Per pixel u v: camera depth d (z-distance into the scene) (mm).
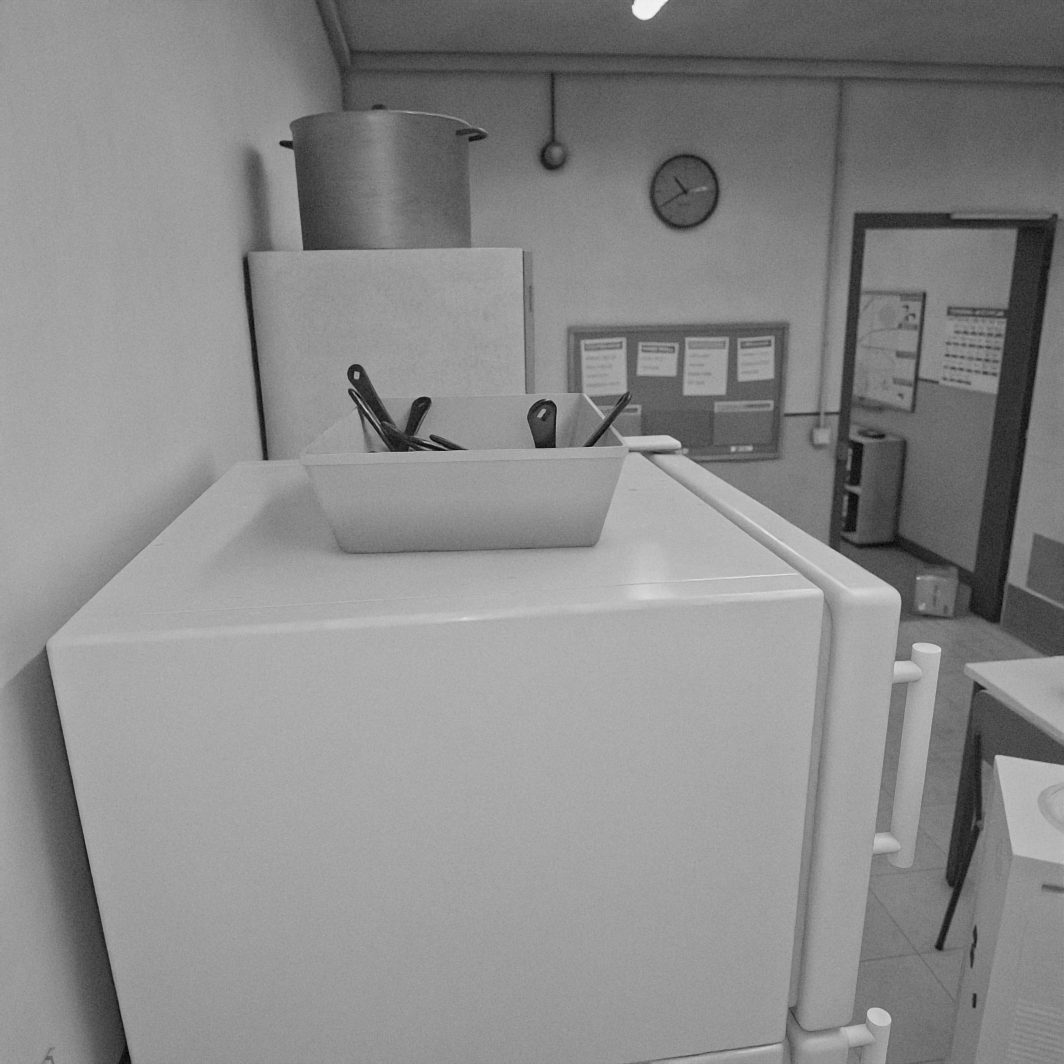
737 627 604
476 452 664
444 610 580
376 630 568
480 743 602
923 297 5534
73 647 544
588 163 3738
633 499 874
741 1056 718
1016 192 4026
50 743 608
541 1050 687
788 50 3544
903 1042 2087
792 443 4224
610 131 3713
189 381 1024
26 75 621
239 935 619
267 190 1629
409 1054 670
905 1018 2157
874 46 3492
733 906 672
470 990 660
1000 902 1432
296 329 1399
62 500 651
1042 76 3846
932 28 3245
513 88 3614
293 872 611
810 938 698
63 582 646
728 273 3952
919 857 2770
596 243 3836
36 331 621
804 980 711
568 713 605
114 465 764
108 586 640
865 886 686
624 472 1002
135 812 581
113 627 560
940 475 5481
